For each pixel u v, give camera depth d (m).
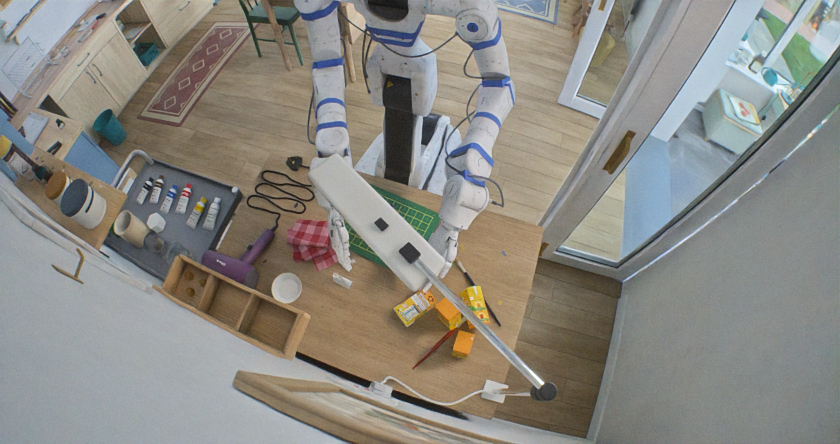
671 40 0.673
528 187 2.173
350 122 2.390
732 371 0.792
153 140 2.412
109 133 2.259
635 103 0.890
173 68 2.767
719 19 0.557
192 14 2.885
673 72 0.746
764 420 0.573
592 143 1.177
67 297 0.169
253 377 0.227
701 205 1.134
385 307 1.034
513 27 2.823
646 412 1.186
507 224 1.133
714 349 0.926
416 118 1.350
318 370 0.888
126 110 2.588
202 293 0.796
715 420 0.773
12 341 0.067
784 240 0.717
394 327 1.011
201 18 3.084
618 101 0.976
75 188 0.644
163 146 2.380
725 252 1.026
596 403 1.643
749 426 0.619
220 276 0.826
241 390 0.222
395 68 1.118
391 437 0.212
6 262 0.126
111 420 0.076
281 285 1.056
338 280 1.050
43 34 1.734
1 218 0.210
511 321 1.011
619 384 1.516
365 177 1.208
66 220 0.717
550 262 1.978
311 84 2.555
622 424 1.325
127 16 2.430
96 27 1.937
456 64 2.612
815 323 0.515
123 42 2.258
